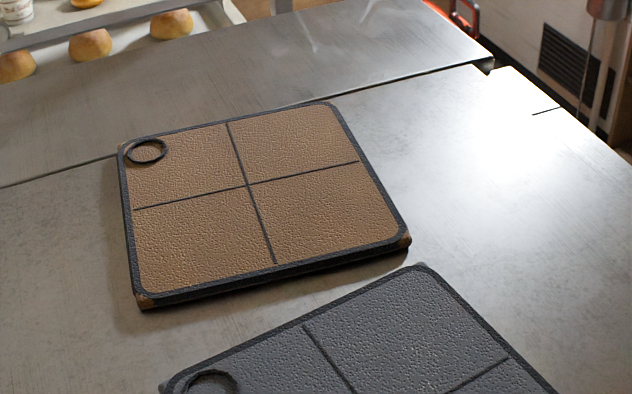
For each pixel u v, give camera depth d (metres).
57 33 0.856
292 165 0.553
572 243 0.483
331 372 0.401
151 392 0.406
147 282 0.463
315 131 0.587
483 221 0.506
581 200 0.518
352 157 0.557
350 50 0.710
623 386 0.389
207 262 0.475
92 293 0.470
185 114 0.634
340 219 0.502
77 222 0.527
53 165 0.586
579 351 0.411
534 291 0.452
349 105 0.632
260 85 0.666
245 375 0.402
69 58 1.145
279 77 0.676
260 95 0.652
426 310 0.433
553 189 0.529
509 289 0.454
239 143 0.579
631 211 0.505
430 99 0.633
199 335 0.438
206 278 0.464
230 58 0.710
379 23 0.755
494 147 0.574
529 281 0.459
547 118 0.624
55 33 0.856
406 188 0.539
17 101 0.673
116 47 1.163
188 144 0.582
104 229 0.519
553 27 2.795
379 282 0.454
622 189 0.543
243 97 0.651
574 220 0.501
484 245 0.487
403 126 0.602
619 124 2.475
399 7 0.784
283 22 0.768
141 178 0.550
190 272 0.469
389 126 0.603
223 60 0.708
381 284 0.452
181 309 0.456
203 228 0.502
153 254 0.484
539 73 2.985
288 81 0.669
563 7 2.693
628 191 0.541
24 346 0.435
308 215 0.507
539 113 0.632
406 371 0.399
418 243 0.492
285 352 0.414
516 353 0.403
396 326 0.425
